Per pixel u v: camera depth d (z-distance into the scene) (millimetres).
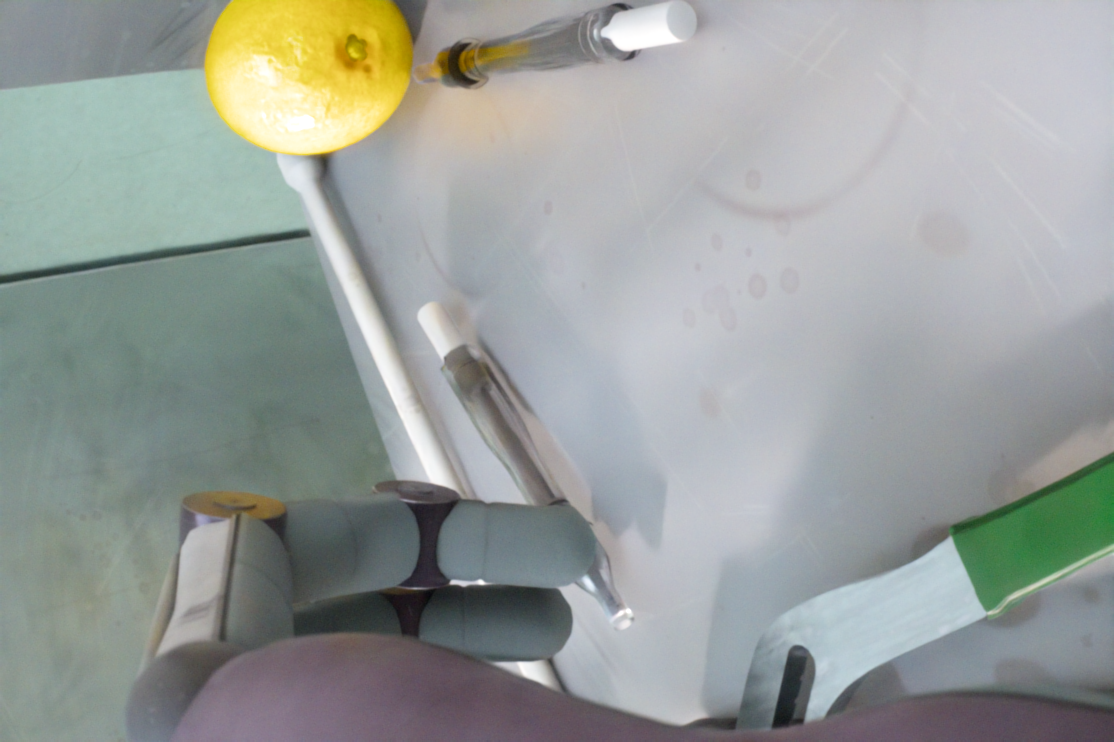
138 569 540
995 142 189
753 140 240
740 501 264
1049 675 196
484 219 339
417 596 182
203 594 121
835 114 220
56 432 550
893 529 225
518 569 176
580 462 318
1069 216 179
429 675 87
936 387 210
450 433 381
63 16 398
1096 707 70
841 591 217
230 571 125
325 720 84
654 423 287
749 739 78
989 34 186
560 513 179
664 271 273
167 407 585
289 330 637
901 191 209
